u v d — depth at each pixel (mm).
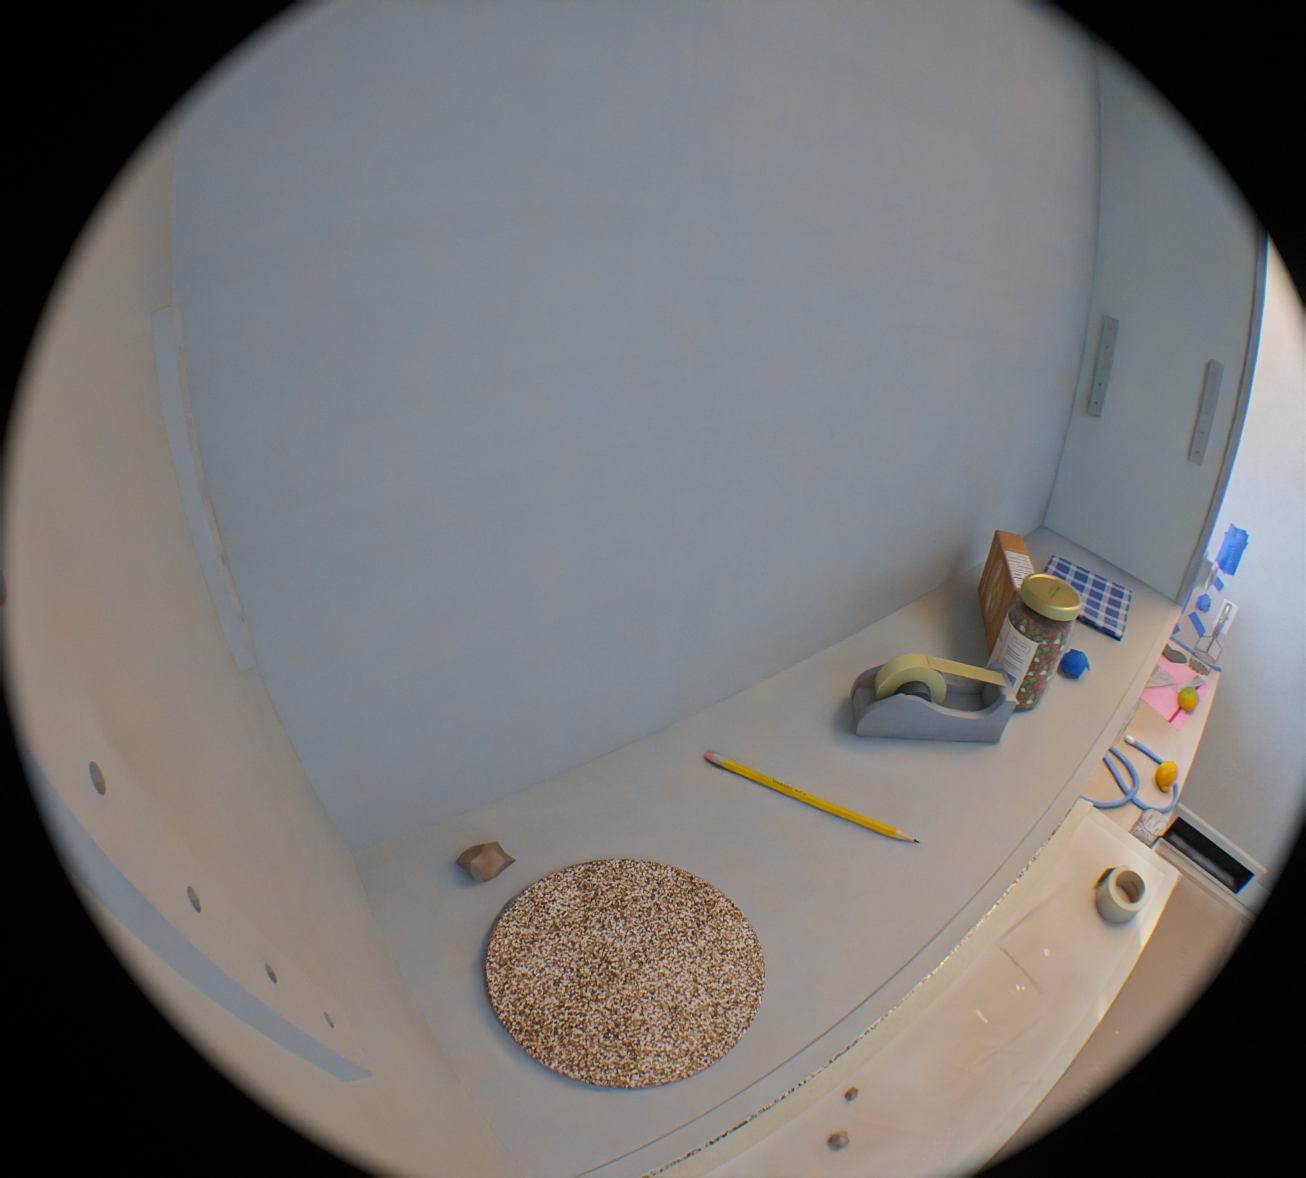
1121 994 1198
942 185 438
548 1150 214
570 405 347
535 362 321
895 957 340
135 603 110
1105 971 634
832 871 409
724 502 456
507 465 340
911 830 439
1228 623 1441
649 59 259
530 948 337
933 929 357
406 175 229
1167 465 717
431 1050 237
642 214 312
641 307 342
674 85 276
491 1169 150
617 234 310
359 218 227
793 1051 283
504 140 246
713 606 502
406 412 290
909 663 514
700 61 274
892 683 520
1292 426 1076
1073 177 575
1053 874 836
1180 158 488
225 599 217
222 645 211
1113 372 756
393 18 173
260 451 249
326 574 300
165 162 134
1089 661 626
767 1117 526
